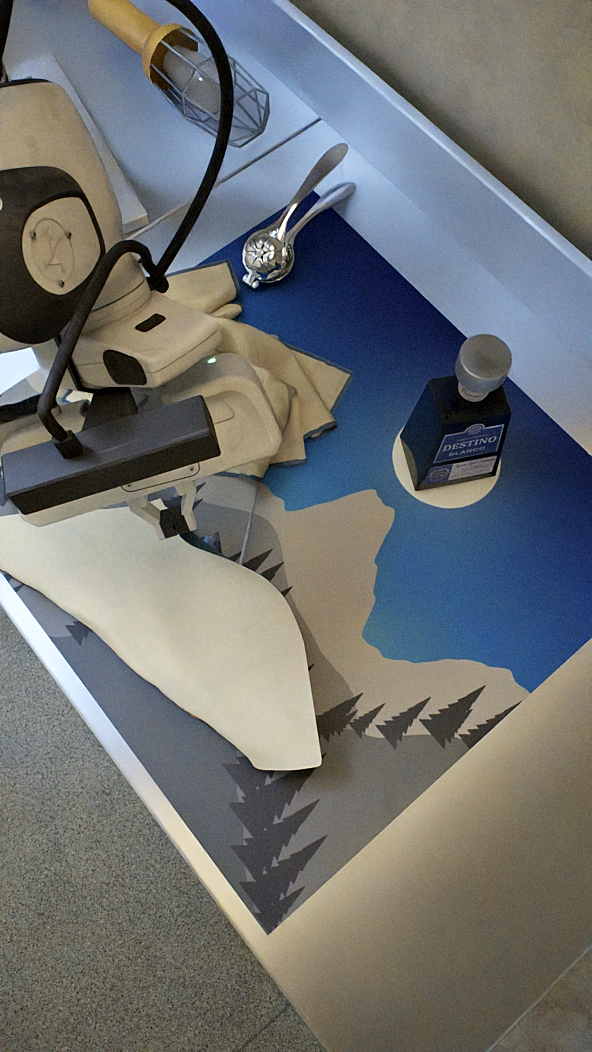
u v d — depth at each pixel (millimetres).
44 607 758
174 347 526
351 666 741
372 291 885
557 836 695
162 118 972
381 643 749
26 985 1443
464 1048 638
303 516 792
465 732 722
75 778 1569
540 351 863
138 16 951
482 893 679
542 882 682
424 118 843
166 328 539
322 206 898
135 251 532
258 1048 1412
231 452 623
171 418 498
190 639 714
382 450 818
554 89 721
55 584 735
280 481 805
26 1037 1414
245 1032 1421
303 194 847
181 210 924
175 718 724
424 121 842
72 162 500
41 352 556
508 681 738
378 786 705
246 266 870
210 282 884
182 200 929
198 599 742
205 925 1482
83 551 760
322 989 653
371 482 806
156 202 928
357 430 826
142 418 501
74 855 1521
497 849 691
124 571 756
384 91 856
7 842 1528
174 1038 1417
